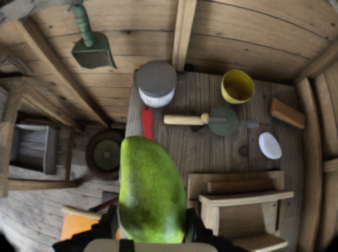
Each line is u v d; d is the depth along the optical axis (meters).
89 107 0.941
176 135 0.511
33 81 0.730
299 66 0.533
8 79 0.574
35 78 0.703
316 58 0.465
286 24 0.370
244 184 0.428
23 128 1.080
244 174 0.473
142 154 0.163
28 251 0.950
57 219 1.122
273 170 0.490
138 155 0.163
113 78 0.726
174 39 0.472
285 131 0.531
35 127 1.034
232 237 0.401
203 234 0.135
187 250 0.104
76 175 1.259
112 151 1.275
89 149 1.260
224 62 0.588
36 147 1.088
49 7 0.279
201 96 0.552
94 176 1.269
